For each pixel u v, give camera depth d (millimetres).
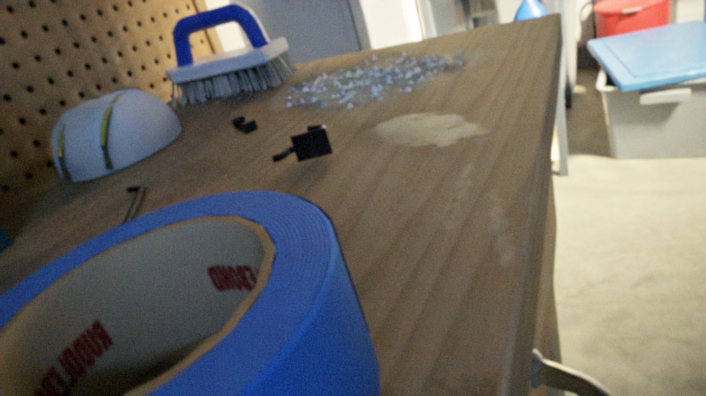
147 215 179
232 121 429
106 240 169
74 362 153
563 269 1395
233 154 372
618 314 1203
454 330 153
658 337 1115
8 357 131
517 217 197
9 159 481
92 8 569
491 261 177
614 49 1923
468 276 173
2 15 481
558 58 407
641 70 1660
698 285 1214
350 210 241
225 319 182
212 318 182
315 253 124
